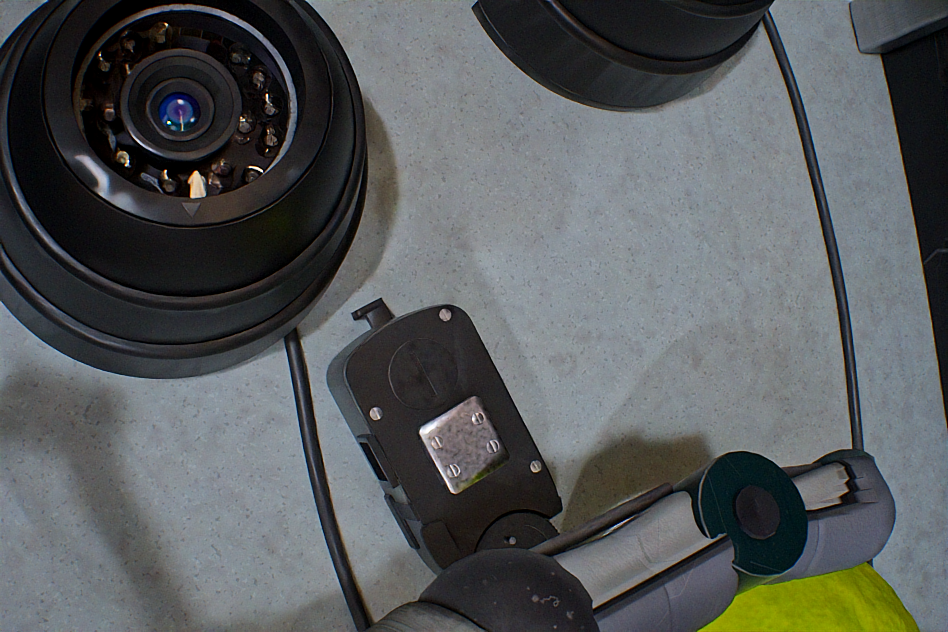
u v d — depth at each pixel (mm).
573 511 282
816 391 321
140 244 179
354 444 259
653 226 301
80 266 185
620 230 296
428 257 272
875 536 129
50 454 229
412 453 242
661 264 301
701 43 265
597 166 295
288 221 190
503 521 250
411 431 242
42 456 228
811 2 338
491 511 248
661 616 110
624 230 297
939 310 341
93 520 232
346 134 200
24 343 229
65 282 191
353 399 240
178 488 240
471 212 278
